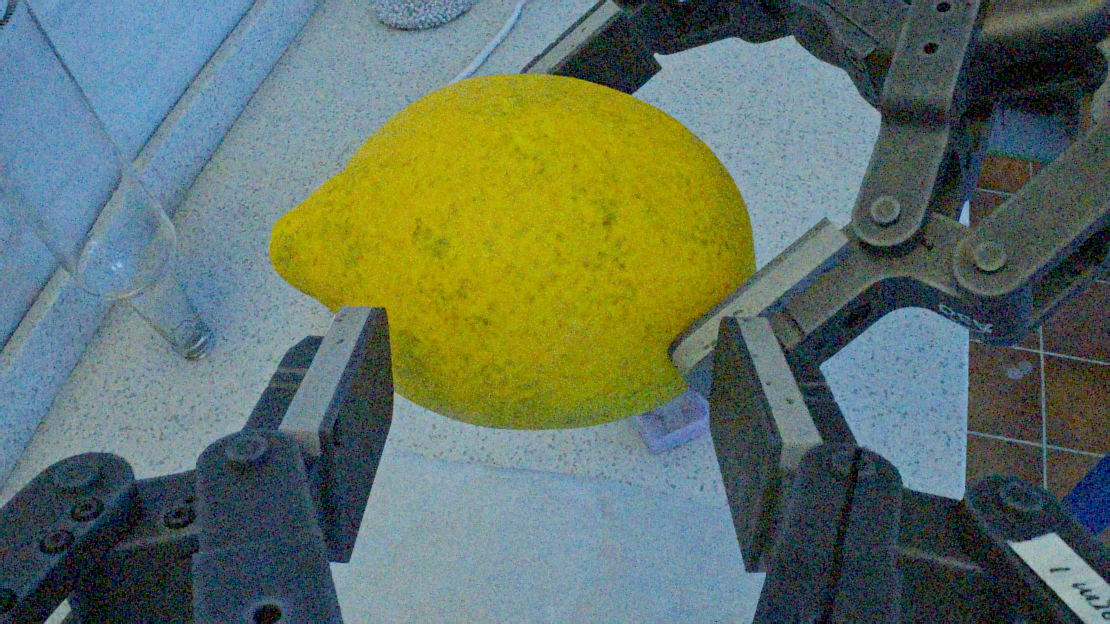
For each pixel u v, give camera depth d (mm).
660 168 151
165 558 90
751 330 129
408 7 756
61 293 540
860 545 85
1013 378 1500
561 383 150
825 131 628
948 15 140
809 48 182
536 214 140
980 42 143
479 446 504
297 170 653
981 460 1417
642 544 460
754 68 675
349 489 112
